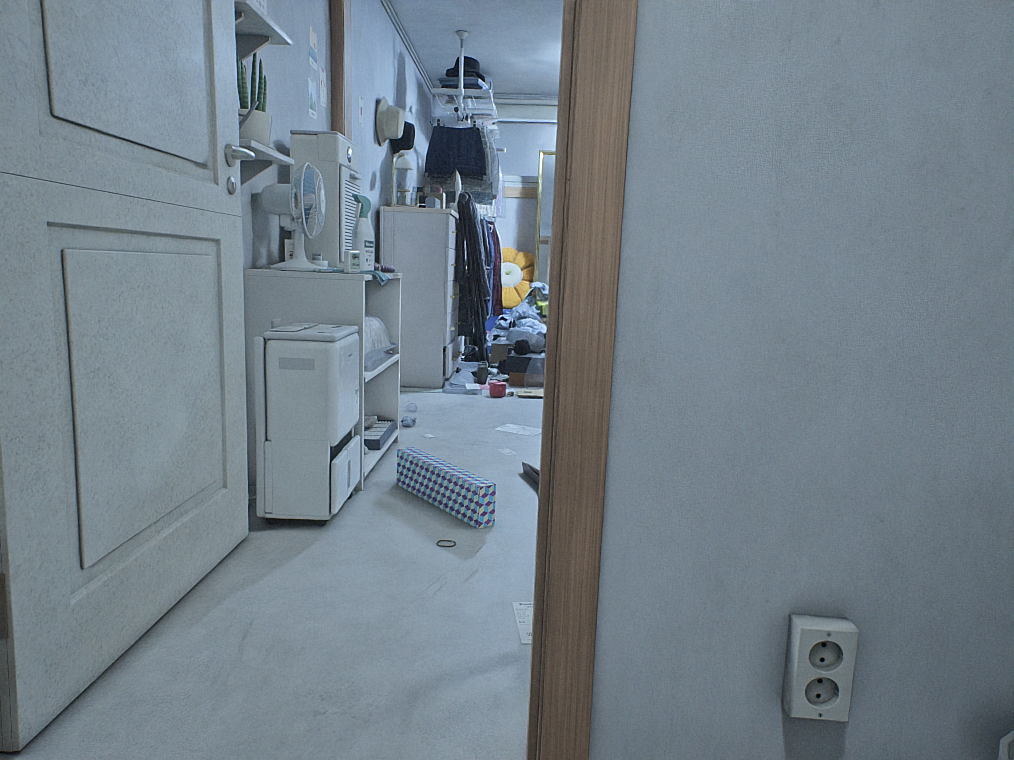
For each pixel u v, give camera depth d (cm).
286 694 118.6
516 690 121.9
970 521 79.0
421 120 551.9
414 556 175.3
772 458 78.7
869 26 71.2
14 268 96.8
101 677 122.2
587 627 81.7
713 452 78.9
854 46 71.6
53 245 105.6
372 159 388.5
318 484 187.7
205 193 150.9
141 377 129.4
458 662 129.6
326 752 105.2
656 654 83.1
